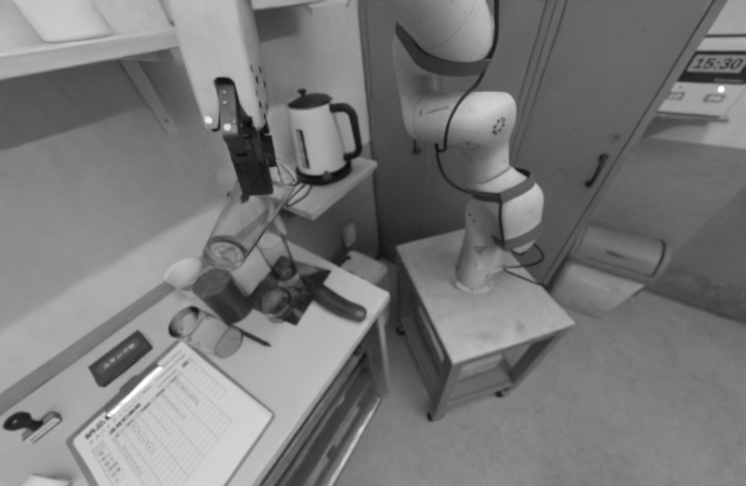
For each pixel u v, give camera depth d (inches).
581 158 31.43
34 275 19.48
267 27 27.16
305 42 31.31
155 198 24.12
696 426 40.18
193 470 16.73
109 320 24.36
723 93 31.07
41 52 11.53
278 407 19.10
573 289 51.96
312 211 27.02
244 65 7.96
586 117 28.89
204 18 7.14
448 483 37.96
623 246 43.89
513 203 18.68
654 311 53.95
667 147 40.08
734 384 43.65
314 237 45.16
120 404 19.82
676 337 49.87
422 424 43.38
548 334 27.57
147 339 24.13
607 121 28.10
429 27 11.69
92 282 22.41
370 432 43.20
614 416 41.94
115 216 22.19
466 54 13.09
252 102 8.56
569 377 46.53
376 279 43.79
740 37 29.37
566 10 24.99
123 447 17.97
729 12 30.46
